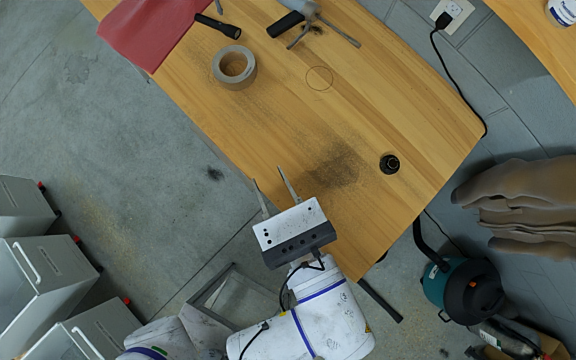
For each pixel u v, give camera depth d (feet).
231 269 4.712
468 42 1.913
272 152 2.387
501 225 2.662
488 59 1.875
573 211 1.727
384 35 2.488
